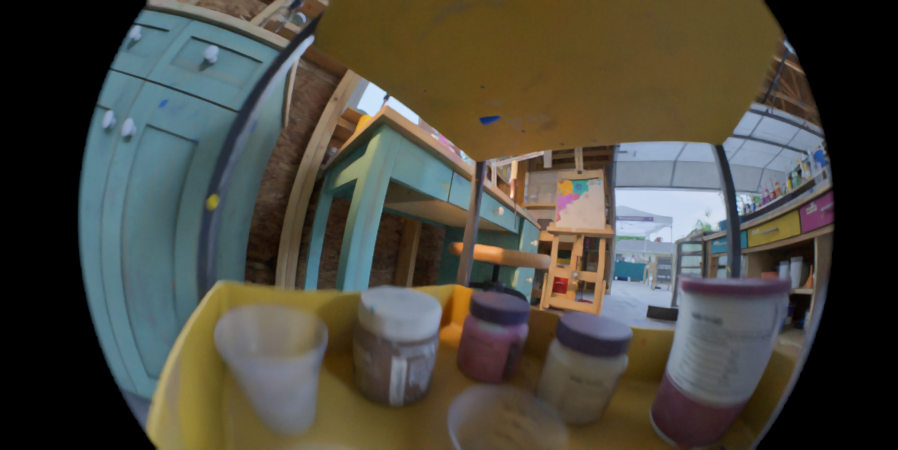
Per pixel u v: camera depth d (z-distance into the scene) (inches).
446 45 4.39
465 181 19.08
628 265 194.15
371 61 5.06
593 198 50.47
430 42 4.31
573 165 134.50
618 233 242.17
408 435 2.71
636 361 4.28
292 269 20.52
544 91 5.50
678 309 36.31
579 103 5.49
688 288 2.58
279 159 21.73
